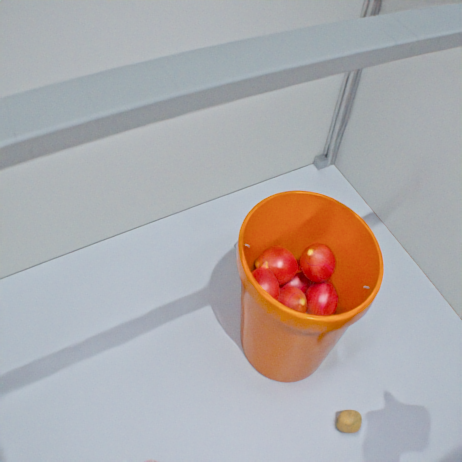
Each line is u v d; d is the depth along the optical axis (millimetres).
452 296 1173
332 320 786
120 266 1133
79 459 860
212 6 919
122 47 874
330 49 326
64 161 965
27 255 1068
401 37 353
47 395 924
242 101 1127
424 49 370
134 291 1098
